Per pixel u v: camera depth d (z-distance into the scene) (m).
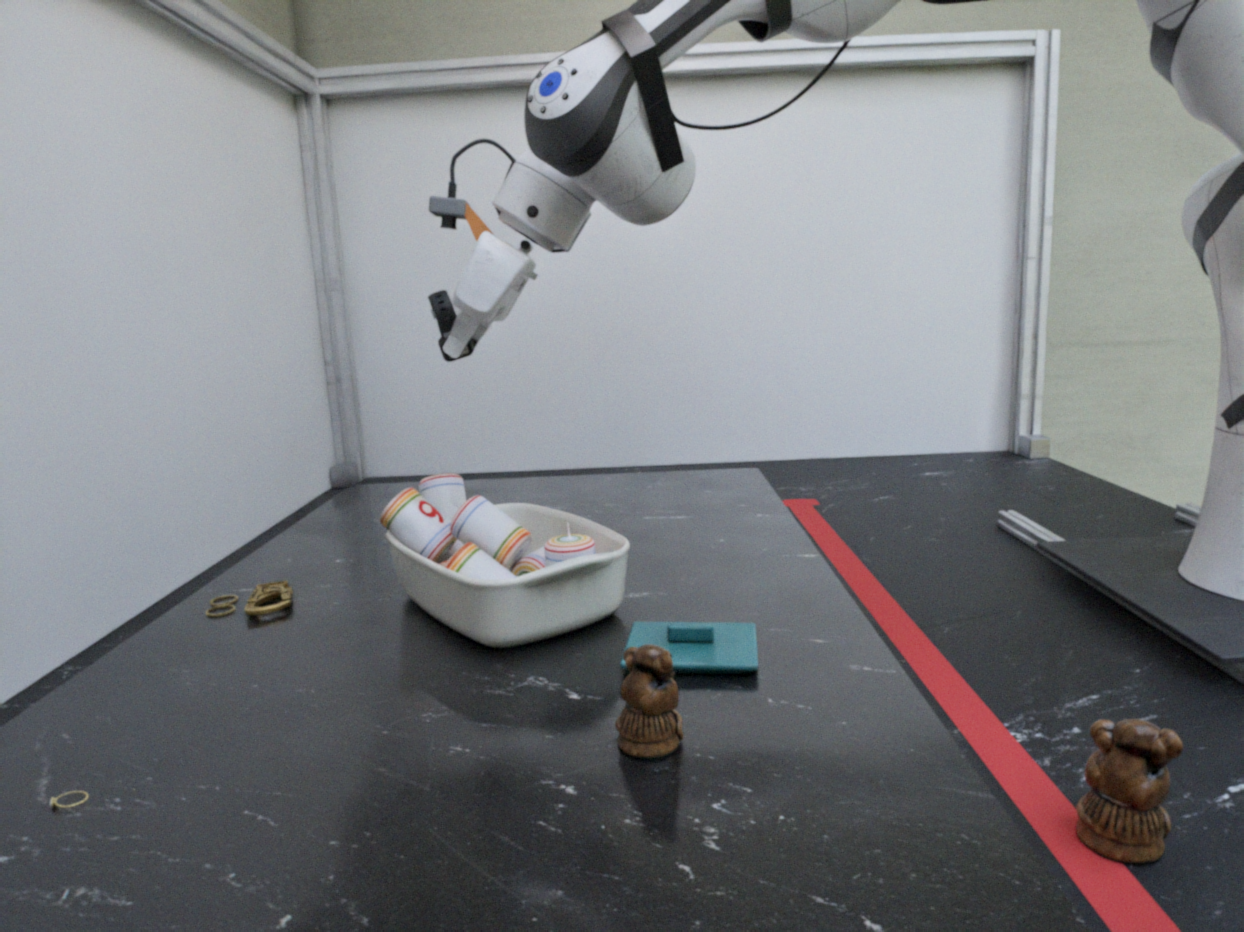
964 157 1.373
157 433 0.919
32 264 0.728
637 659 0.551
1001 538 0.982
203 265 1.033
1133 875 0.418
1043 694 0.610
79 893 0.440
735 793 0.508
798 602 0.813
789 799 0.499
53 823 0.504
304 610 0.855
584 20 1.439
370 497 1.352
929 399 1.462
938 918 0.397
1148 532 0.975
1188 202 0.755
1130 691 0.606
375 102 1.376
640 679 0.551
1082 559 0.818
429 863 0.457
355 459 1.469
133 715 0.642
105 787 0.543
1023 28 1.413
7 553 0.686
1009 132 1.362
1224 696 0.589
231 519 1.081
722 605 0.815
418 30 1.453
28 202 0.725
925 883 0.421
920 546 0.969
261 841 0.481
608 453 1.497
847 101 1.358
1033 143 1.328
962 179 1.380
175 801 0.524
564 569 0.707
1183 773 0.501
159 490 0.918
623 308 1.441
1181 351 1.522
